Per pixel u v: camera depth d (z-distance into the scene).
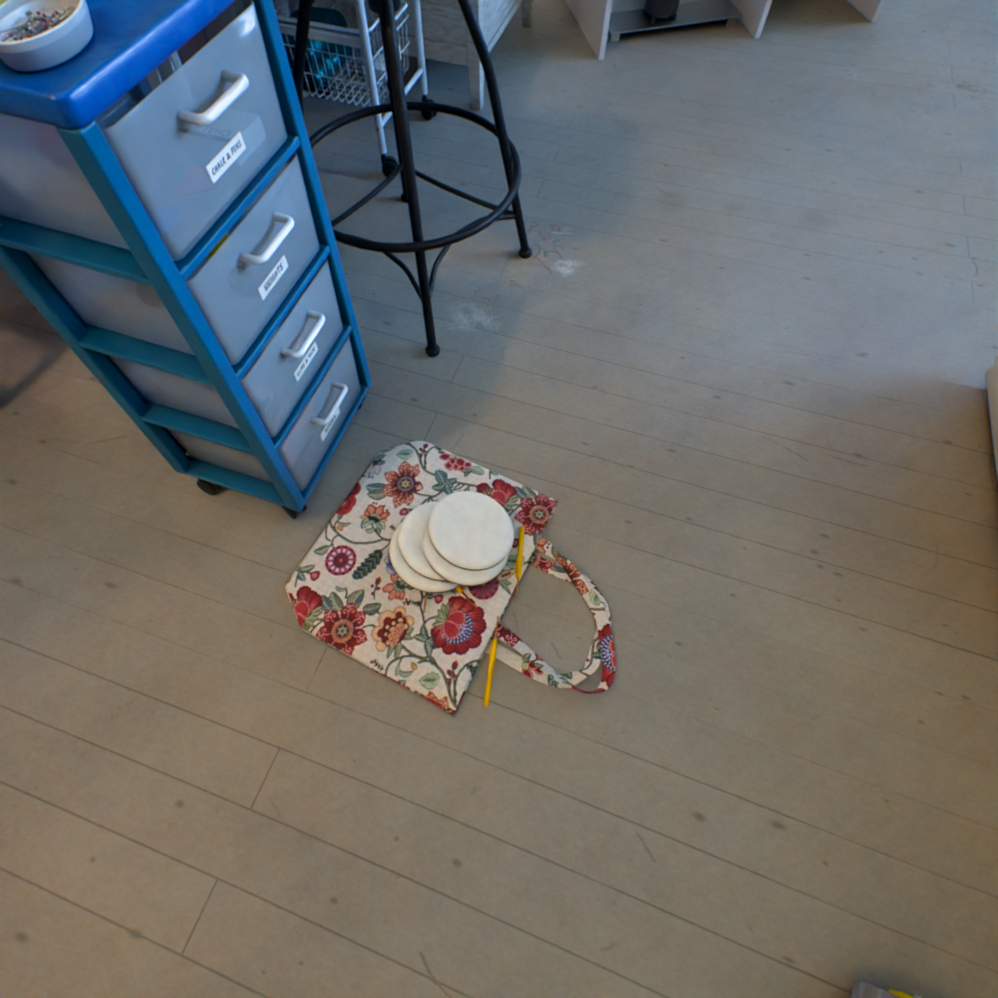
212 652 0.961
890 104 1.761
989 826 0.835
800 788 0.857
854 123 1.715
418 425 1.190
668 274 1.410
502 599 0.984
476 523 0.988
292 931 0.778
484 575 0.952
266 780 0.866
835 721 0.902
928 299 1.356
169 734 0.899
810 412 1.198
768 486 1.111
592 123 1.737
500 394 1.230
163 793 0.860
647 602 0.997
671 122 1.734
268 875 0.808
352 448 1.162
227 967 0.761
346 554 1.027
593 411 1.205
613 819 0.838
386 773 0.868
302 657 0.955
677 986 0.748
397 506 1.075
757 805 0.846
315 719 0.907
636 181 1.595
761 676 0.936
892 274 1.399
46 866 0.818
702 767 0.871
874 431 1.173
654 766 0.871
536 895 0.794
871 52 1.913
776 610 0.990
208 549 1.054
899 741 0.889
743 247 1.455
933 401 1.209
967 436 1.165
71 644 0.970
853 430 1.175
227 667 0.948
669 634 0.970
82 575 1.031
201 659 0.955
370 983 0.751
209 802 0.853
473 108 1.778
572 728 0.897
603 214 1.527
